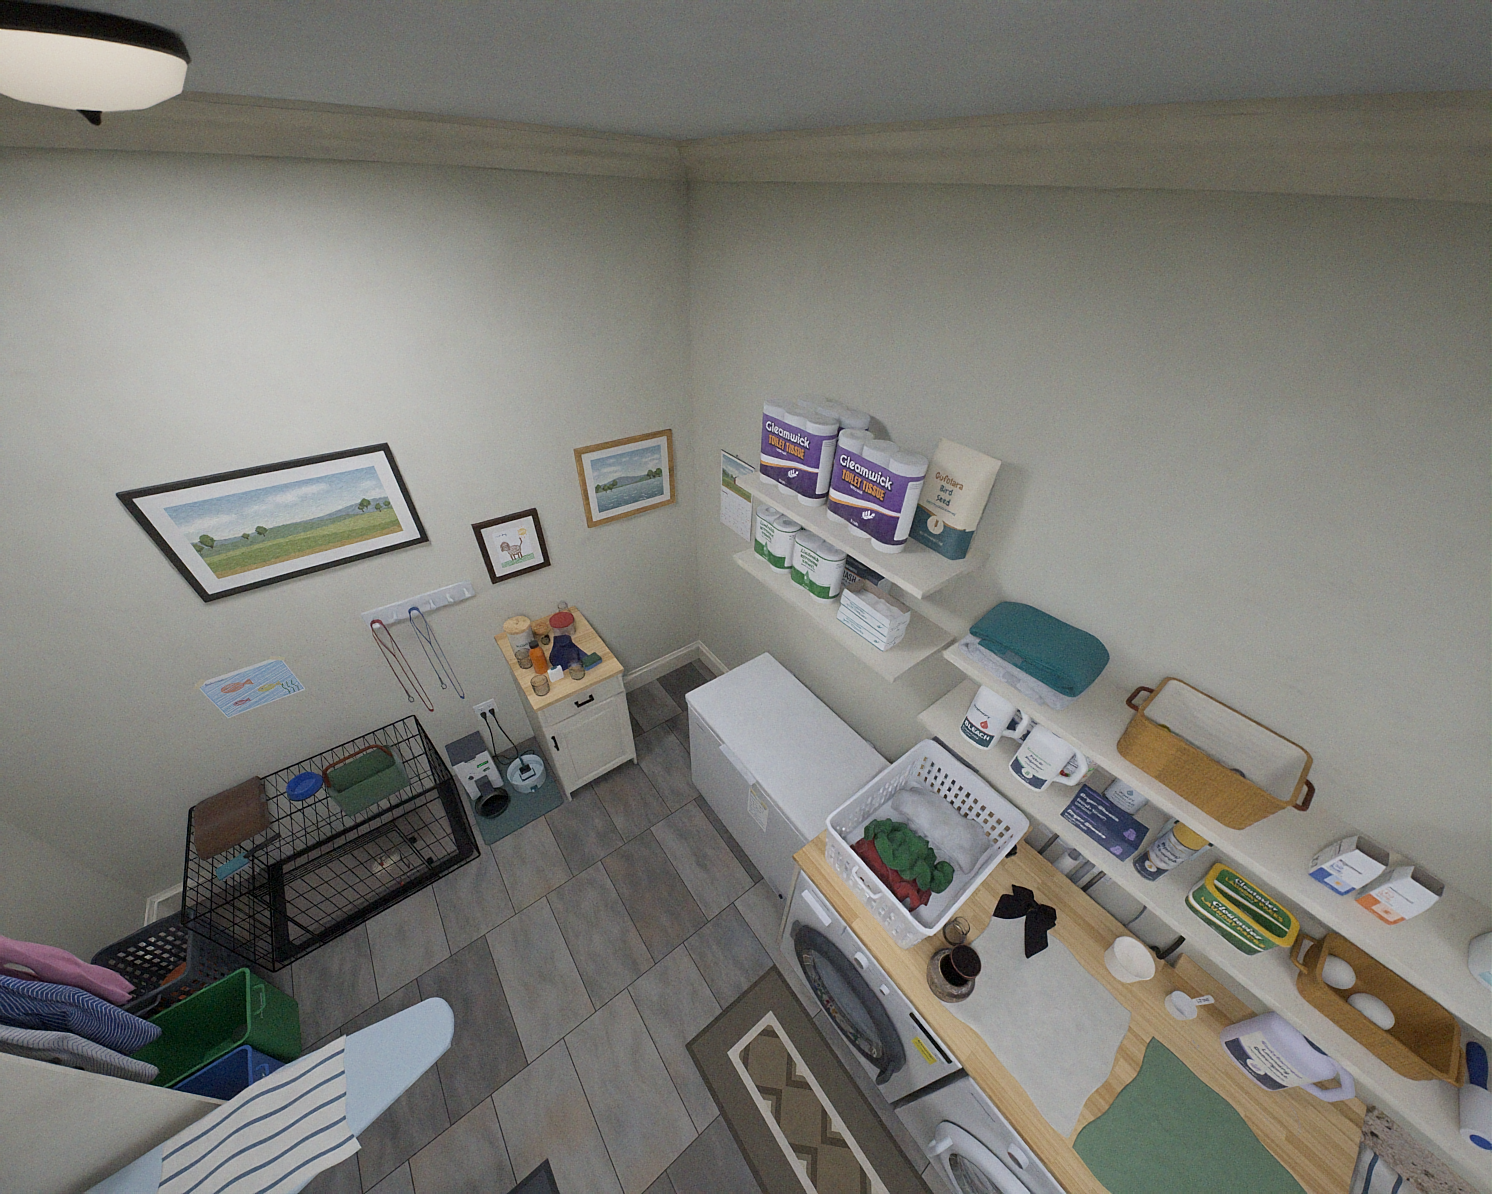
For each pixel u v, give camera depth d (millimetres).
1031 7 532
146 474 1576
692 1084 2008
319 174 1465
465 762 2692
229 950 2015
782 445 1782
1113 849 1362
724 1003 2220
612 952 2354
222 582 1835
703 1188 1789
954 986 1390
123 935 2074
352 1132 1260
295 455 1784
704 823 2865
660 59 822
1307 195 853
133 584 1694
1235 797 1061
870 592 1869
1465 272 756
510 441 2214
